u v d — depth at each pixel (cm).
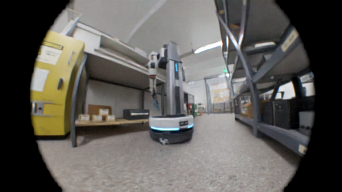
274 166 12.2
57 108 27.7
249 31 38.0
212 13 130.0
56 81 26.7
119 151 43.2
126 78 107.4
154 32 206.1
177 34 220.1
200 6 116.3
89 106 70.1
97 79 90.2
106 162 27.9
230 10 44.3
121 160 33.5
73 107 33.6
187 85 429.0
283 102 20.7
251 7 18.5
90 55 44.5
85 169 17.0
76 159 19.5
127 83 128.2
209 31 195.5
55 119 25.0
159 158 40.9
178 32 211.4
